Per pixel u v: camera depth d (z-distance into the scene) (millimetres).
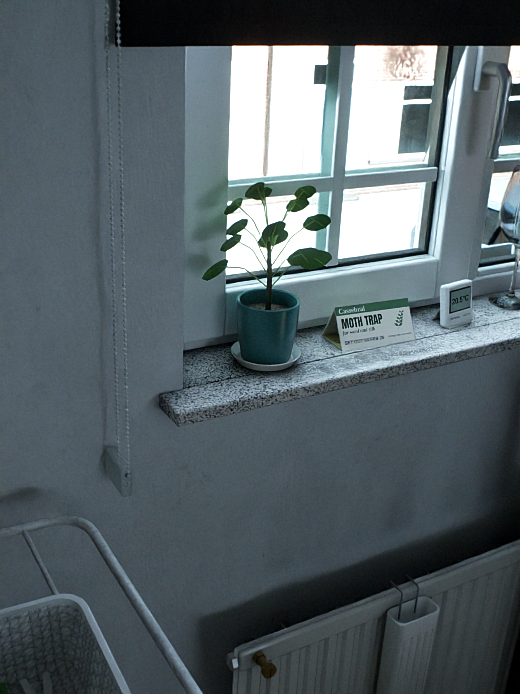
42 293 950
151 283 1014
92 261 965
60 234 934
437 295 1380
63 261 948
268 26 934
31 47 845
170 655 782
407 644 1301
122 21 855
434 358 1219
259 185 1059
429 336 1284
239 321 1139
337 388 1146
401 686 1339
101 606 1164
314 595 1379
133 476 1108
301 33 957
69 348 992
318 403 1222
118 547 1140
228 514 1217
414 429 1347
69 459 1049
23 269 928
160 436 1105
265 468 1219
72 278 961
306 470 1261
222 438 1158
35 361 977
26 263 927
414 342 1259
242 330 1138
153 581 1194
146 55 906
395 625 1285
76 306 976
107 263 975
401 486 1384
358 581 1422
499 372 1399
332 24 973
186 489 1160
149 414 1083
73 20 855
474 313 1378
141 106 925
